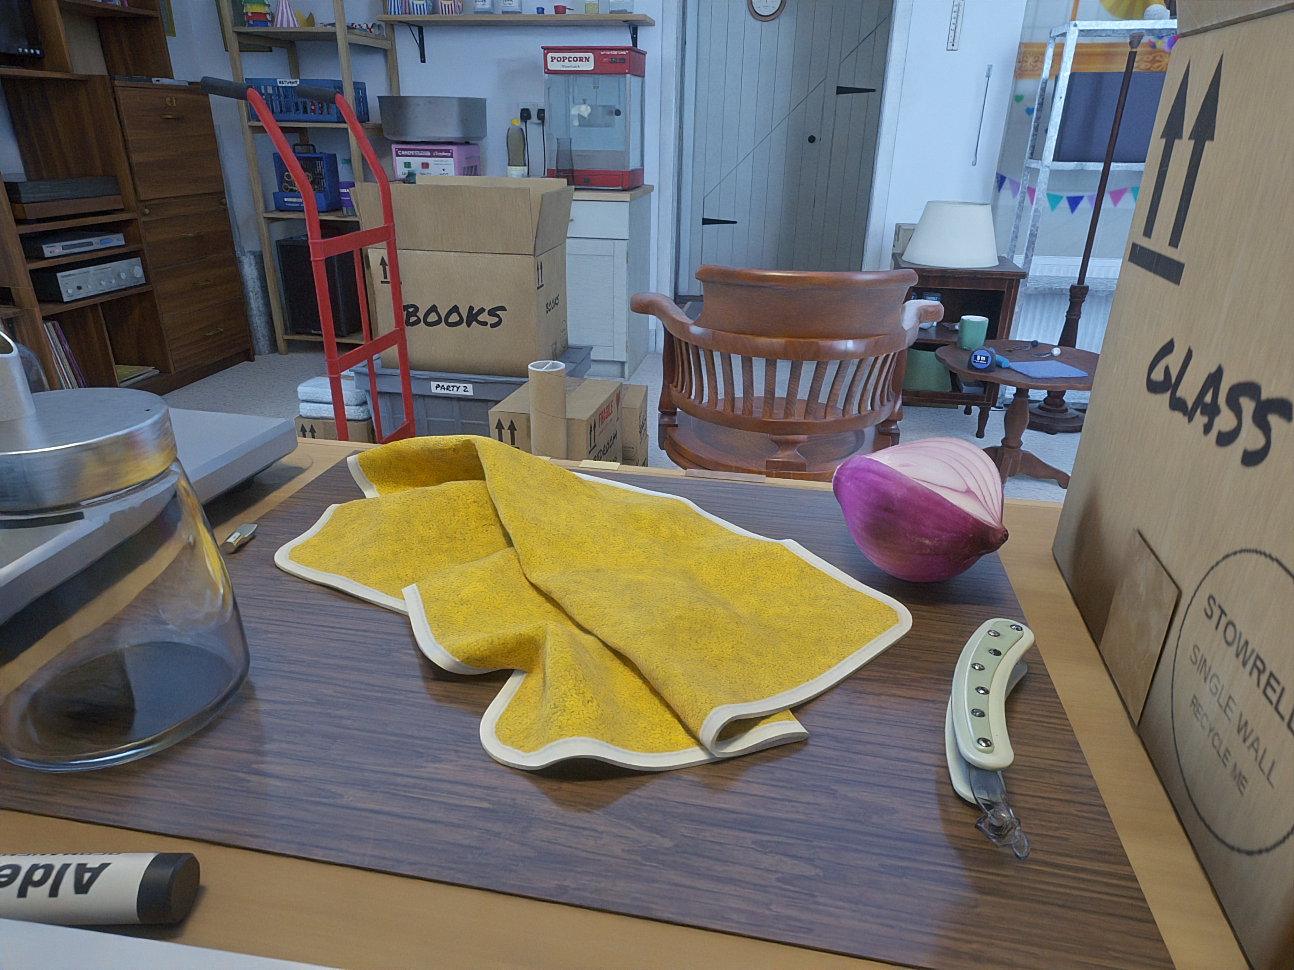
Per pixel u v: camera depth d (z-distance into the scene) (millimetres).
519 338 2250
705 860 240
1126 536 323
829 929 221
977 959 213
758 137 5182
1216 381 264
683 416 1866
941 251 2913
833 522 444
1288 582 214
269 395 3490
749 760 278
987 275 2860
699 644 322
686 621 332
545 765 267
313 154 3817
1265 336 238
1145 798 267
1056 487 2714
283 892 231
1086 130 3046
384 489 466
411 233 2183
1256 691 223
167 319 3406
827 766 276
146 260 3275
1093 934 221
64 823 252
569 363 2433
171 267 3403
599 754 264
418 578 380
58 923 215
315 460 518
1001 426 3256
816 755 281
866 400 1591
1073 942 218
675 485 486
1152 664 285
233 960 93
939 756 281
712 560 391
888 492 355
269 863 239
